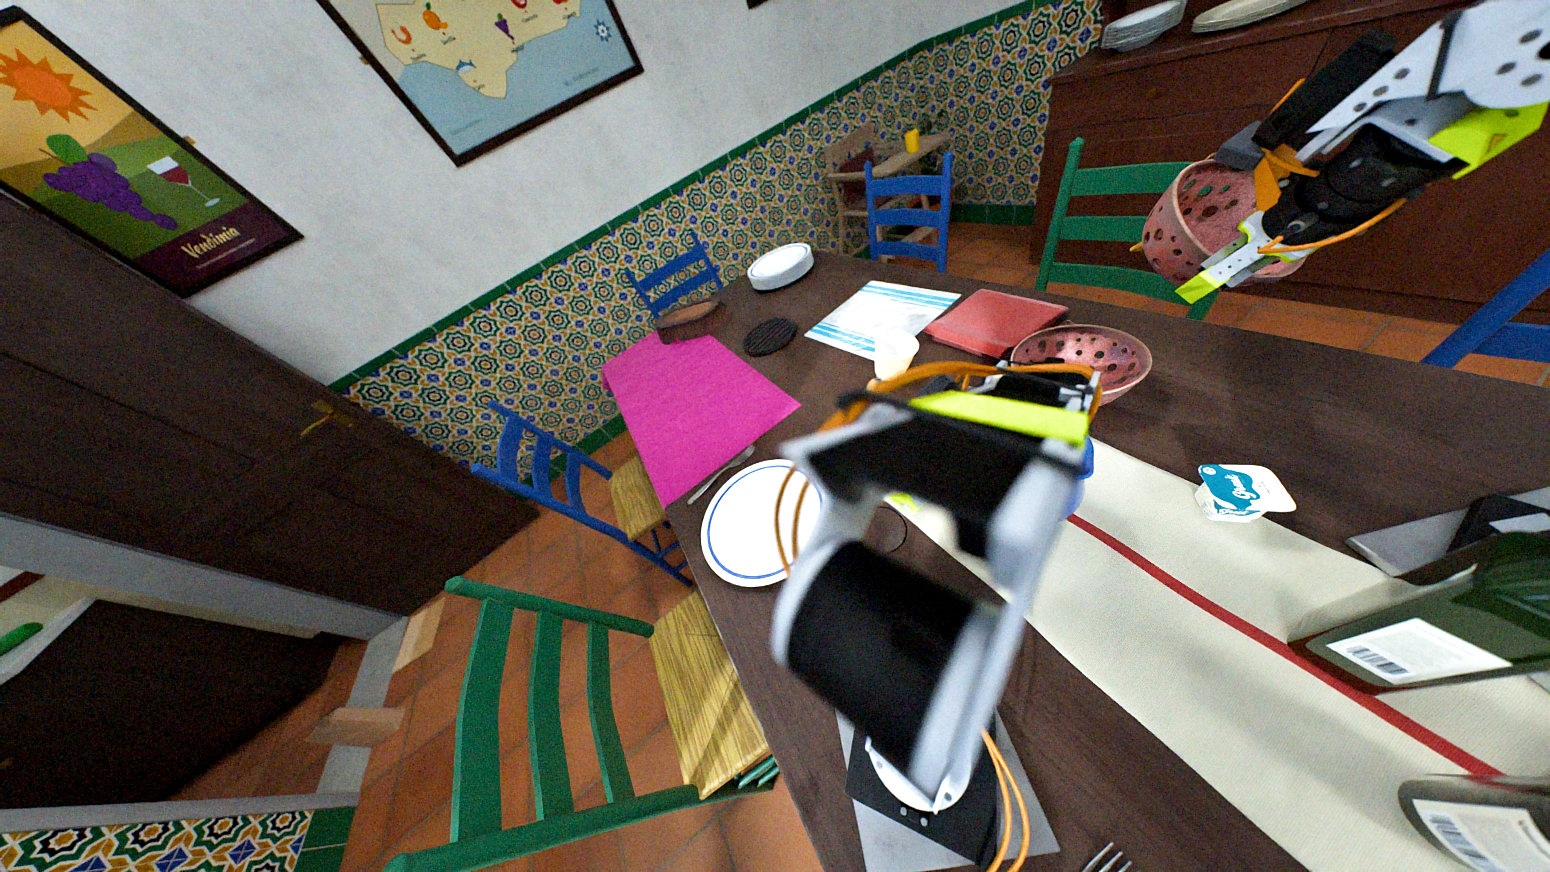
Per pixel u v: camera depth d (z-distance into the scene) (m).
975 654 0.093
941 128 2.417
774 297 1.294
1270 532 0.405
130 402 1.193
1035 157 2.091
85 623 1.414
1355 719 0.306
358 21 1.215
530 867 1.056
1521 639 0.214
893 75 2.224
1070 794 0.337
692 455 0.871
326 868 1.222
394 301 1.603
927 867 0.331
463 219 1.588
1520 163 0.886
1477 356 1.036
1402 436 0.418
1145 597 0.408
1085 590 0.432
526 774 1.233
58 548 1.258
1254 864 0.281
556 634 0.698
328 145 1.312
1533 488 0.354
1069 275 1.002
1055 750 0.358
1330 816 0.281
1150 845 0.303
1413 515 0.373
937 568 0.509
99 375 1.137
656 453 0.928
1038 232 1.920
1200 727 0.334
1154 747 0.337
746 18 1.739
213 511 1.402
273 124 1.233
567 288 1.906
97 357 1.121
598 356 2.157
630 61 1.603
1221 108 1.207
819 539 0.132
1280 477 0.435
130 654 1.457
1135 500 0.475
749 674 0.506
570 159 1.669
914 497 0.080
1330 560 0.374
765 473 0.726
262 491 1.457
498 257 1.711
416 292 1.626
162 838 1.015
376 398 1.729
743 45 1.785
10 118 1.006
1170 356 0.592
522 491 0.924
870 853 0.349
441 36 1.316
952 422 0.111
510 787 1.223
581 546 1.884
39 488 1.161
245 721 1.723
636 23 1.560
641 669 1.332
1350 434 0.437
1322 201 0.298
